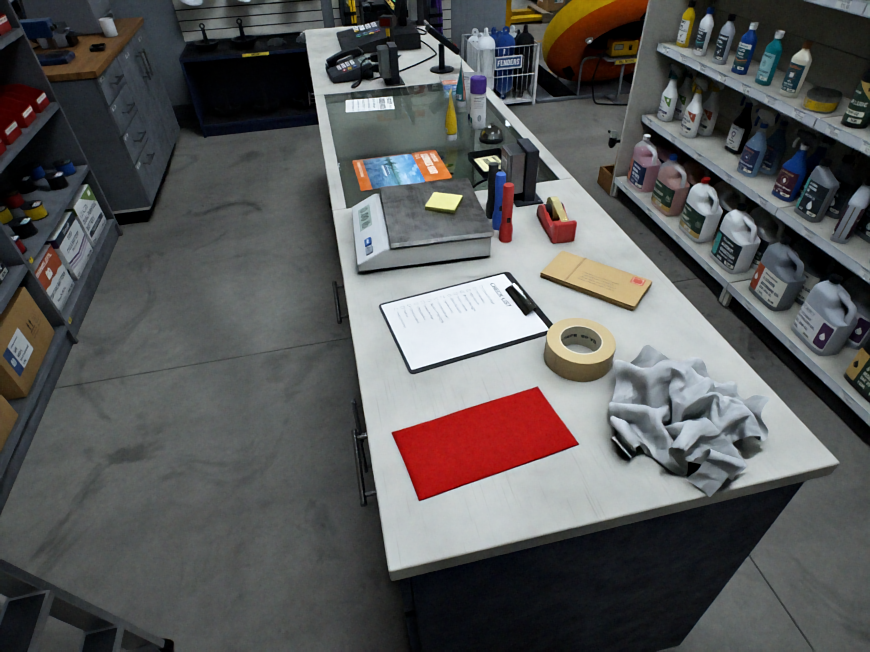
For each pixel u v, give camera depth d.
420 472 0.846
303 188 3.662
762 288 2.374
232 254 3.068
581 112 4.580
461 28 4.708
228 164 3.990
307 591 1.640
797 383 2.215
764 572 1.644
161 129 3.768
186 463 2.004
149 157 3.415
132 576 1.690
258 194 3.615
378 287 1.220
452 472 0.845
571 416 0.926
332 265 2.956
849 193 2.112
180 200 3.582
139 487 1.932
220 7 4.207
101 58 2.952
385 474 0.849
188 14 4.183
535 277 1.232
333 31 3.059
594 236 1.356
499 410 0.936
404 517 0.793
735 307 2.532
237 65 4.496
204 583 1.667
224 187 3.708
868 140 1.861
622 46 4.457
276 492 1.901
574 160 3.873
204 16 4.214
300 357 2.415
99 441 2.092
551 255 1.297
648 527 0.864
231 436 2.092
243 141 4.312
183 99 4.577
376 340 1.086
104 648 1.289
